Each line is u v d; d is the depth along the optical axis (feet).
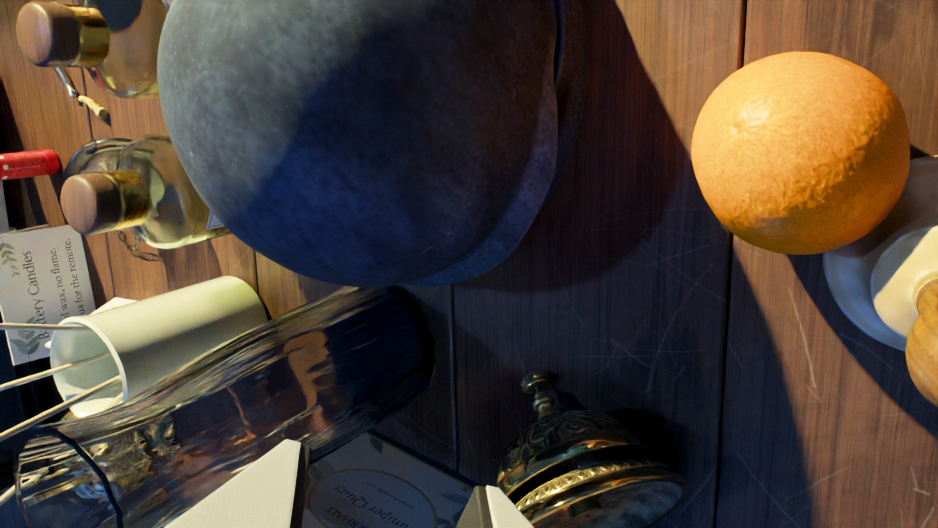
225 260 1.660
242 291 1.601
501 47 0.974
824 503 1.143
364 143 0.896
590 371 1.286
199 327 1.472
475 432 1.433
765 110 0.841
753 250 1.112
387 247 1.004
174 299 1.487
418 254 1.044
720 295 1.151
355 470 1.419
